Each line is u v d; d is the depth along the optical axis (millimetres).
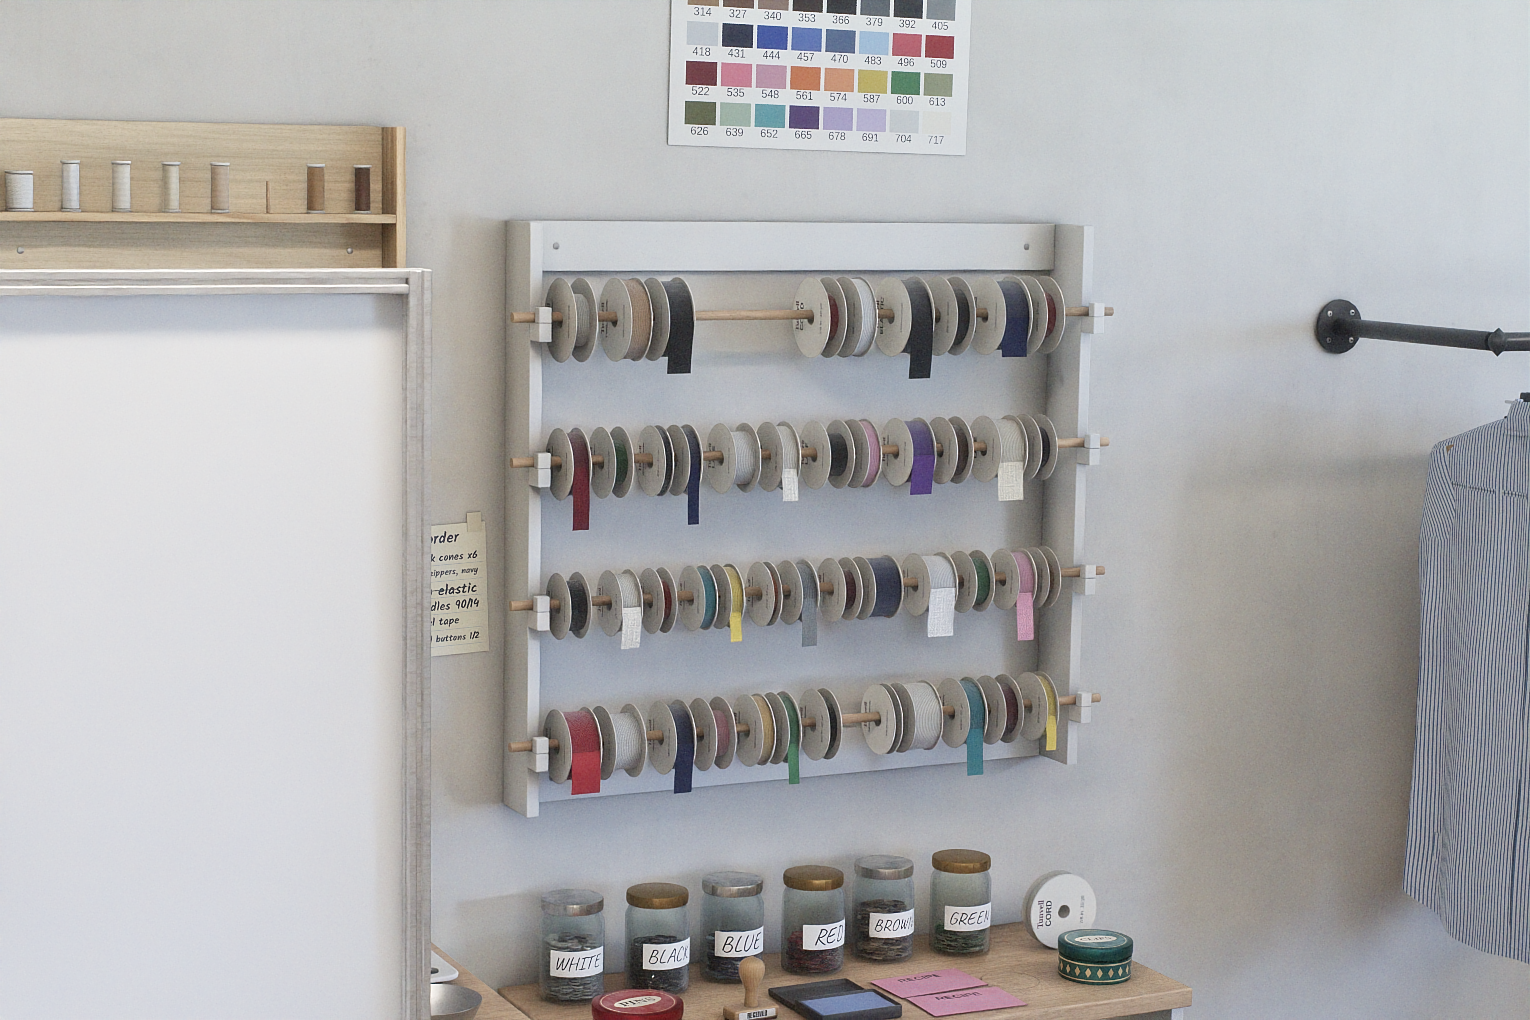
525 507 3226
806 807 3528
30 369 2149
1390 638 3924
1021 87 3538
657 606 3275
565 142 3267
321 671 2286
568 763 3231
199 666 2239
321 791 2299
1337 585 3869
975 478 3580
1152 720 3755
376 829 2325
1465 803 3717
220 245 3088
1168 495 3720
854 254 3446
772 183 3396
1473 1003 4081
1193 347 3709
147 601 2213
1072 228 3538
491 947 3354
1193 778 3798
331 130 3129
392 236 3135
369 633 2301
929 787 3607
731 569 3327
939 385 3539
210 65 3066
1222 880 3843
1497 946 3673
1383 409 3867
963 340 3418
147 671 2220
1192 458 3731
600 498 3250
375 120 3159
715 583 3294
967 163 3516
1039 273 3585
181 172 3059
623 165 3304
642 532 3376
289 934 2302
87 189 3015
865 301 3328
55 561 2176
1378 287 3836
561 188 3272
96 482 2183
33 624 2175
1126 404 3672
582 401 3318
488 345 3255
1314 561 3846
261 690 2265
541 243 3184
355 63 3140
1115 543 3691
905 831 3599
